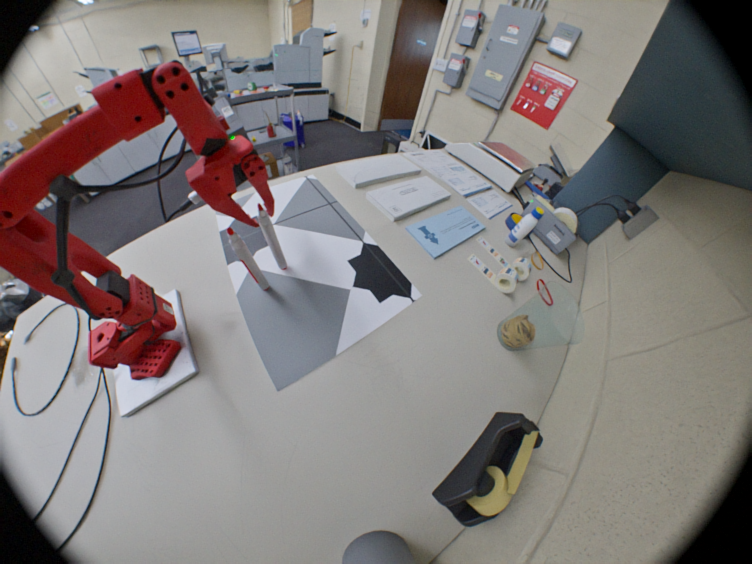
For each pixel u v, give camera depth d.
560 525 0.068
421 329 0.278
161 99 0.058
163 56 2.083
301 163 1.928
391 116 2.751
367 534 0.119
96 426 0.099
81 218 1.042
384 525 0.129
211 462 0.136
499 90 1.051
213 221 0.327
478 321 0.299
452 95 1.447
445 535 0.122
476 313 0.307
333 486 0.151
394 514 0.138
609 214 0.453
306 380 0.216
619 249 0.340
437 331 0.279
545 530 0.073
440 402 0.223
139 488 0.085
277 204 0.375
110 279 0.102
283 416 0.187
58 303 0.149
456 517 0.129
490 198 0.548
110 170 1.231
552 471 0.125
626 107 0.175
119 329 0.122
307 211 0.375
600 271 0.373
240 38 2.890
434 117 1.743
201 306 0.237
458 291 0.326
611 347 0.192
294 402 0.199
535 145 1.145
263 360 0.218
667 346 0.101
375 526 0.128
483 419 0.213
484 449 0.167
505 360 0.266
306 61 1.894
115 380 0.136
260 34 3.078
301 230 0.344
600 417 0.130
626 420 0.098
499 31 0.750
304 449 0.171
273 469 0.150
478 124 1.435
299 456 0.165
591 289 0.363
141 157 1.461
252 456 0.153
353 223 0.374
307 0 1.721
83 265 0.080
